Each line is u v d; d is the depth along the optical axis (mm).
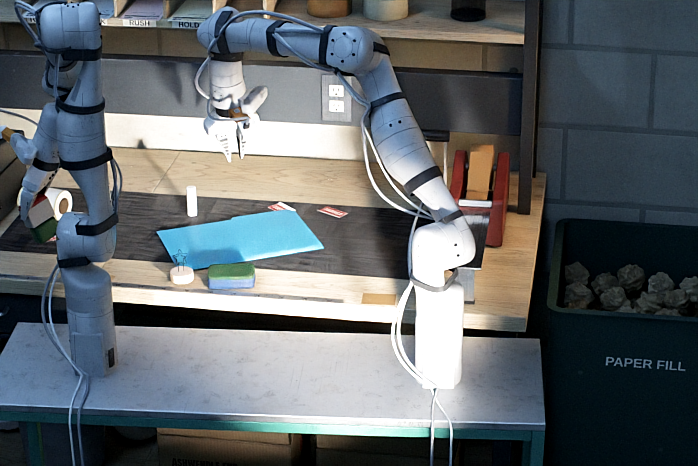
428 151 3015
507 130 3618
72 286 3040
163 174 3918
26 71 3761
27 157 3171
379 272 3421
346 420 2978
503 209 3489
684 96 3776
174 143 4064
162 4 3722
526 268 3434
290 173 3915
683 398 3512
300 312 3318
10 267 3460
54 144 3197
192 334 3273
